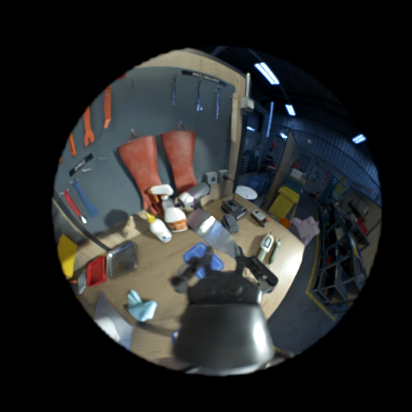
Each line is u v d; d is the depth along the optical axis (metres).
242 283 0.071
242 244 0.411
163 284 0.238
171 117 0.177
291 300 0.521
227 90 0.158
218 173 0.501
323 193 2.408
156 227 0.307
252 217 0.552
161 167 0.289
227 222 0.441
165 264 0.306
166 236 0.369
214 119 0.269
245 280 0.074
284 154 1.066
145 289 0.194
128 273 0.214
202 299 0.053
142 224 0.379
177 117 0.189
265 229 0.485
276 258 0.344
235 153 0.501
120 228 0.282
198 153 0.353
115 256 0.240
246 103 0.226
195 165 0.386
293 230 1.502
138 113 0.091
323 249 0.896
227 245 0.133
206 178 0.454
